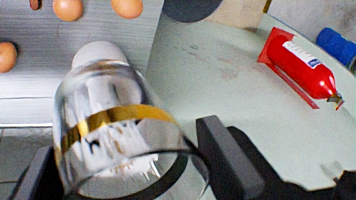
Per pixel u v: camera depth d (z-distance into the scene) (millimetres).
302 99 875
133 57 434
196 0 1047
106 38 385
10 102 358
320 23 1854
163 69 695
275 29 947
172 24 1118
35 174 54
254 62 1033
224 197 57
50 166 61
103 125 53
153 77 639
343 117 905
